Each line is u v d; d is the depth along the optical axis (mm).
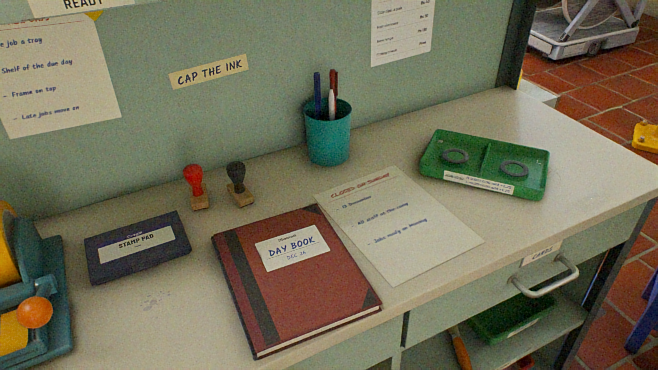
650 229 1924
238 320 533
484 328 918
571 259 726
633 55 3234
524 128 840
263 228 629
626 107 2690
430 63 850
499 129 839
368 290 545
